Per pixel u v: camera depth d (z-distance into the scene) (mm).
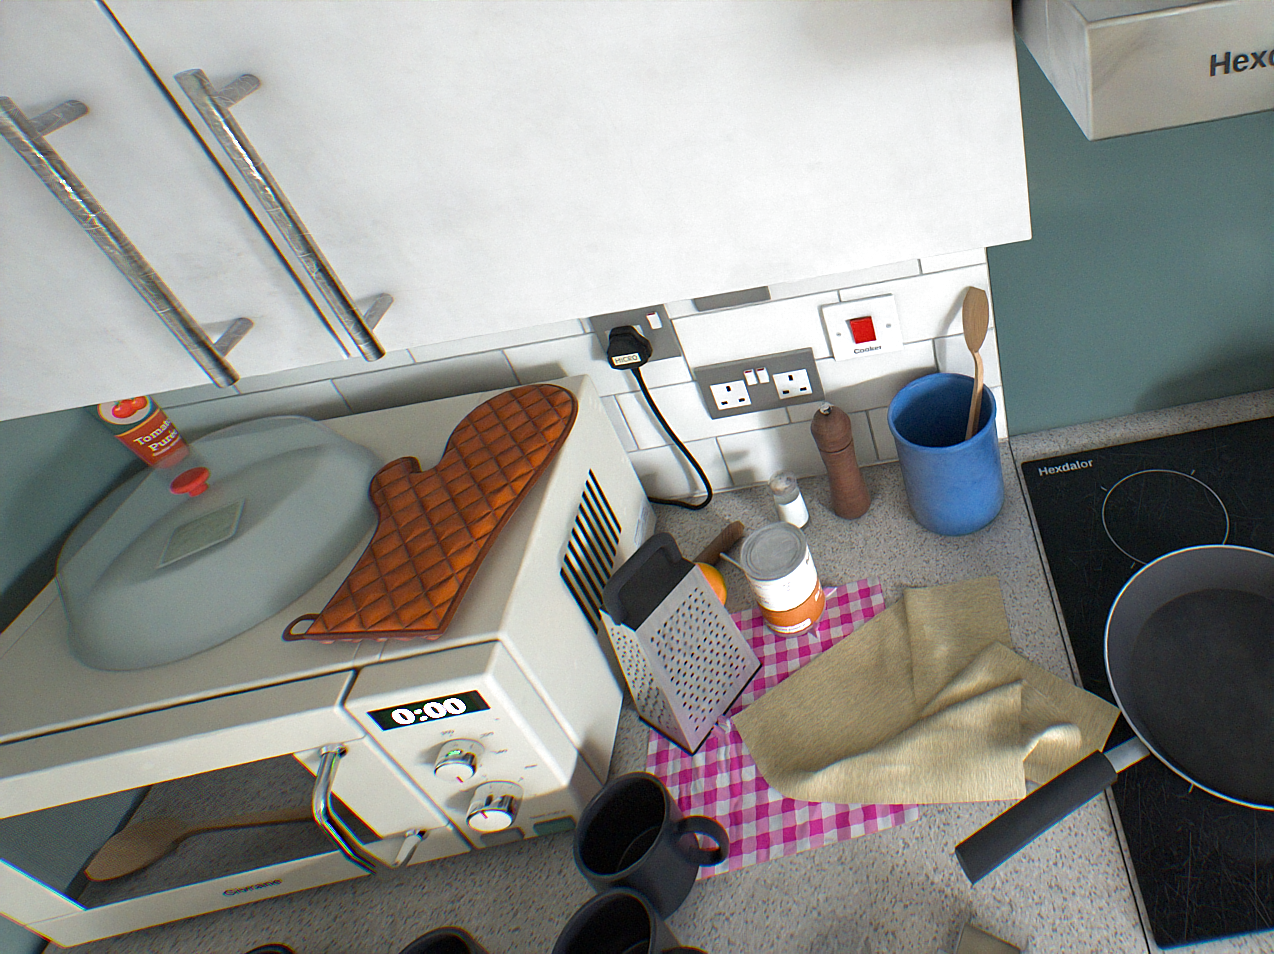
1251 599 911
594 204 556
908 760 820
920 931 719
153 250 541
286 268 558
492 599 732
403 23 483
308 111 504
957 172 573
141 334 572
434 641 705
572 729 790
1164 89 392
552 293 589
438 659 692
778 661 938
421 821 770
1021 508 1067
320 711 672
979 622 943
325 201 535
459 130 520
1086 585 959
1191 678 850
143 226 532
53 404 594
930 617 952
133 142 504
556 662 782
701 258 587
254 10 472
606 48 503
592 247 573
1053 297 1049
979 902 729
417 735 702
